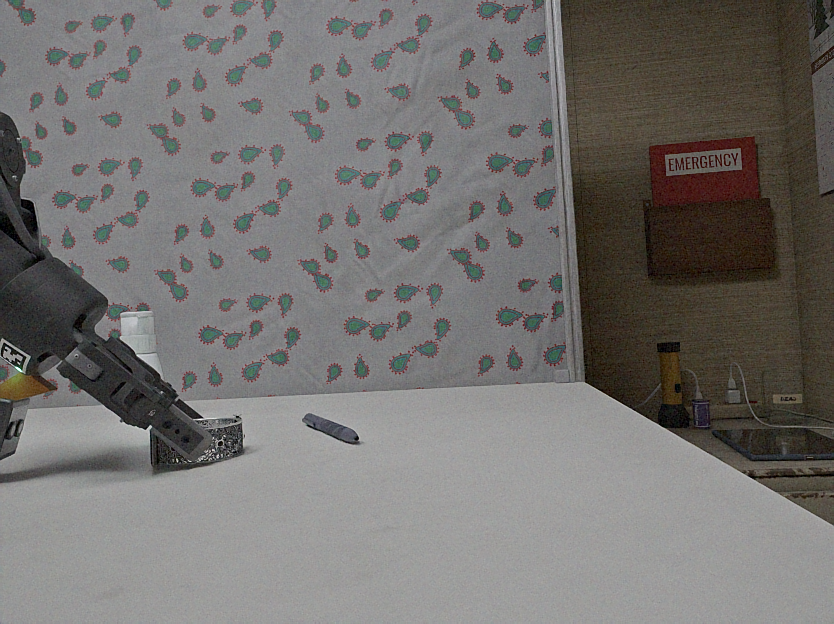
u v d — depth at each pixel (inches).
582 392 28.53
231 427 18.07
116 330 36.24
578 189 60.65
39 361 16.50
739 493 11.66
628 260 60.00
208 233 35.79
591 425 19.82
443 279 34.47
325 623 7.47
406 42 34.84
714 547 9.10
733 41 59.06
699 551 8.99
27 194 36.88
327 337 35.05
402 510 11.87
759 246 56.68
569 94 60.85
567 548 9.41
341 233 35.05
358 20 35.11
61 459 19.47
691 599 7.51
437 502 12.27
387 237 34.80
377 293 34.81
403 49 34.85
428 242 34.58
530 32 34.19
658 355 59.57
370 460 16.56
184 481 15.42
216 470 16.47
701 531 9.79
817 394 55.49
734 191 57.66
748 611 7.13
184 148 35.99
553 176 33.97
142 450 20.21
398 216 34.75
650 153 58.60
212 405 32.51
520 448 16.94
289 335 35.26
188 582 8.98
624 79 60.24
